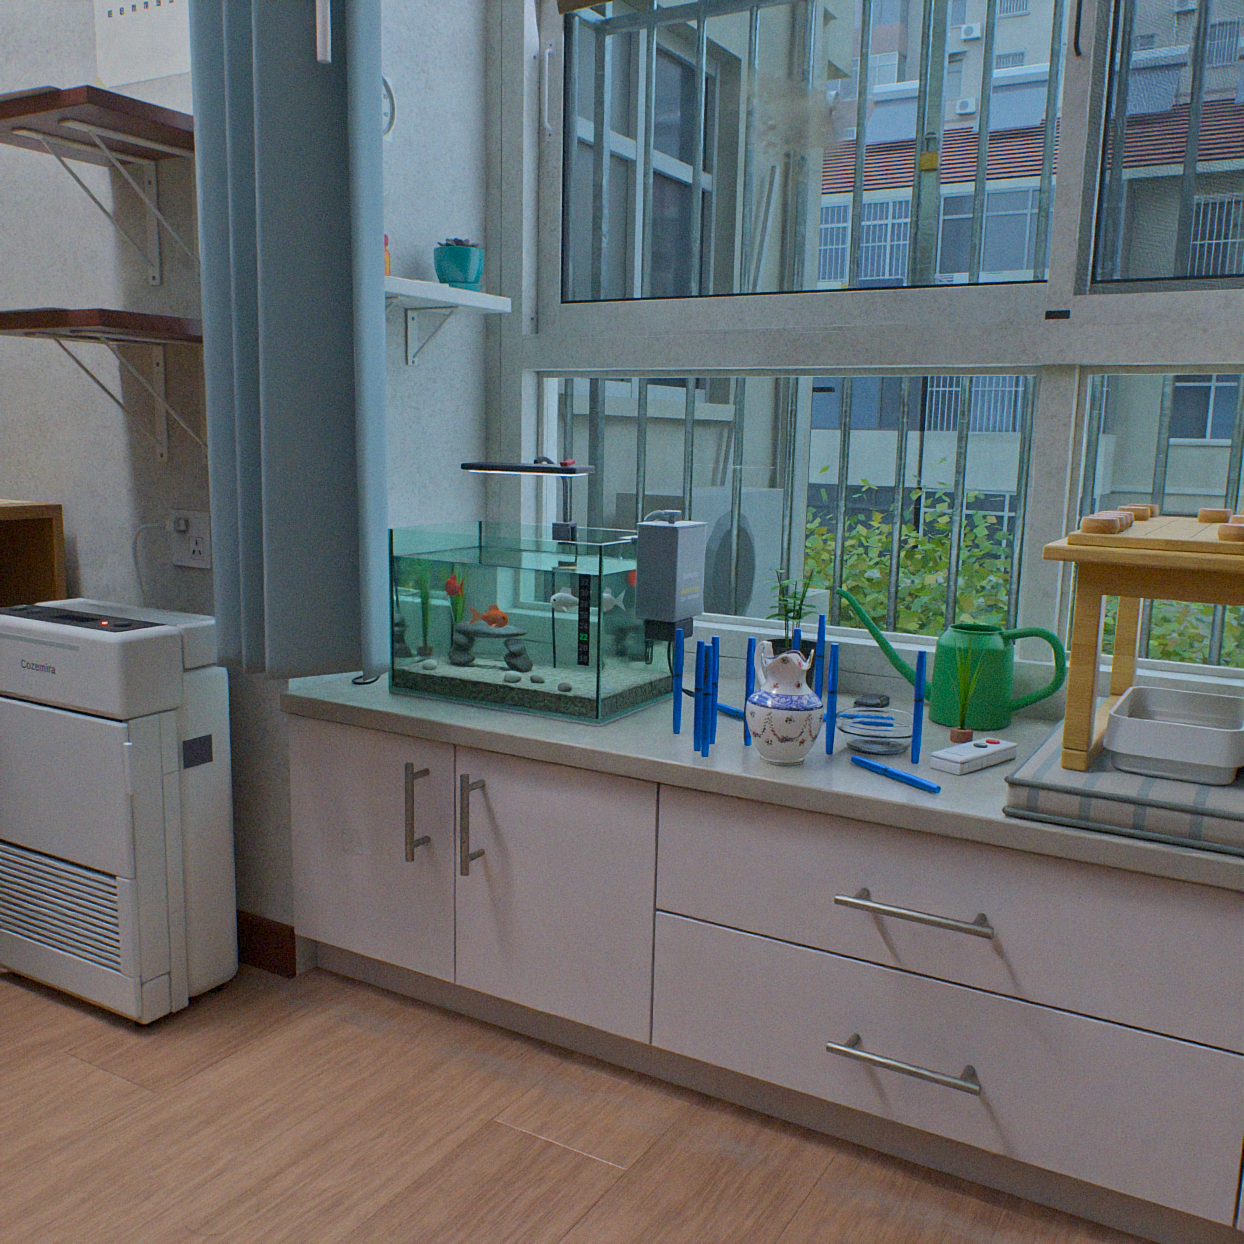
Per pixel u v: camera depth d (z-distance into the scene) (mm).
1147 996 1179
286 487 1494
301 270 1465
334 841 1734
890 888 1303
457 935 1636
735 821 1390
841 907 1336
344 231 1496
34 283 1920
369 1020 1694
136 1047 1608
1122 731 1217
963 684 1510
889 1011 1323
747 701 1412
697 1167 1369
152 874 1622
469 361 2032
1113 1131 1215
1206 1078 1161
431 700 1697
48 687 1625
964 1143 1299
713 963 1432
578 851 1512
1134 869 1155
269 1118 1449
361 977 1813
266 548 1493
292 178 1441
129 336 1616
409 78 1834
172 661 1613
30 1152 1372
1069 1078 1230
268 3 1392
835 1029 1360
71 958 1684
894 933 1308
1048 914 1219
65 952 1693
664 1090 1529
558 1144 1409
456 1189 1321
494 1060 1593
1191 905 1147
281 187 1434
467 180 1978
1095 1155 1227
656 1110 1483
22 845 1709
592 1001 1533
